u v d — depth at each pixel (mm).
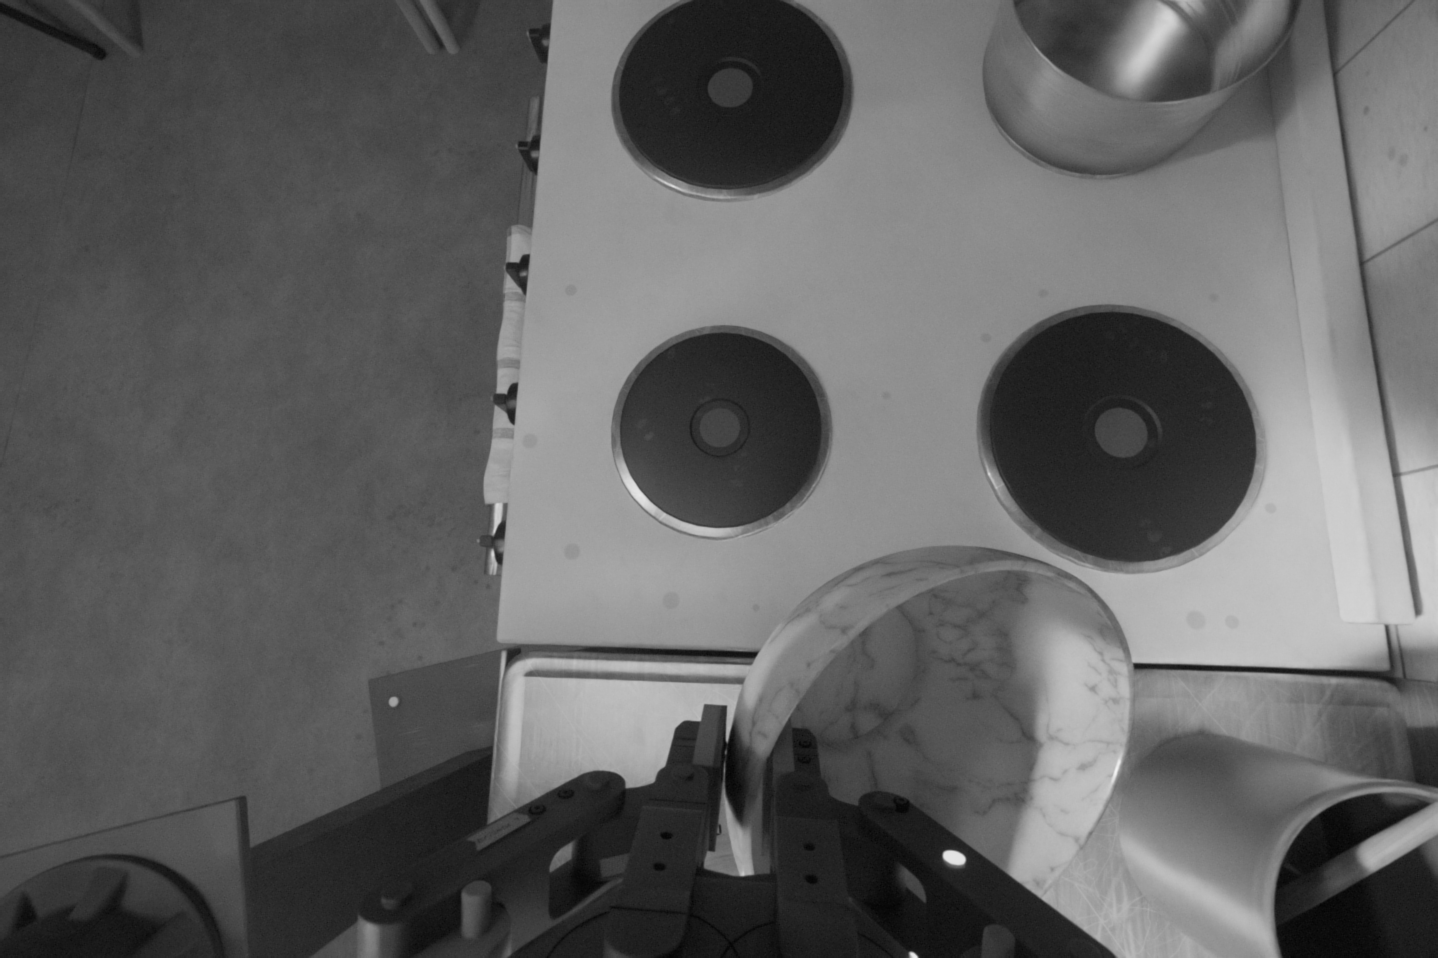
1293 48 552
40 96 1744
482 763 1194
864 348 556
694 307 571
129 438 1557
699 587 528
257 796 1393
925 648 272
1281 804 358
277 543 1490
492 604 1438
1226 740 457
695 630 522
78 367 1598
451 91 1680
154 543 1507
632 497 541
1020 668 259
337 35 1730
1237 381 529
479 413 1519
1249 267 550
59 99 1740
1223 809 387
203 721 1427
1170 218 562
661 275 579
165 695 1442
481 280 1579
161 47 1753
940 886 142
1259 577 505
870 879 160
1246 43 530
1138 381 530
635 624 526
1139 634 503
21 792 1423
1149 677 496
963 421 540
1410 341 486
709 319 569
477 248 1595
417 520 1481
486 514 1475
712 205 588
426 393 1535
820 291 568
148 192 1676
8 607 1498
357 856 825
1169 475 515
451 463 1501
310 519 1496
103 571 1501
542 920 149
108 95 1734
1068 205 569
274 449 1531
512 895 142
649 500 536
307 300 1596
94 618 1483
